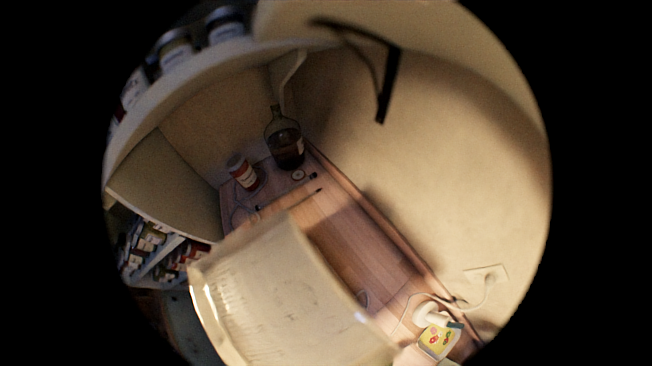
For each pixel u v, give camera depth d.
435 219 0.186
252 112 0.397
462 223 0.126
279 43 0.091
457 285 0.135
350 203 0.446
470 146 0.082
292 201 0.454
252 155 0.547
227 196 0.466
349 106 0.248
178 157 0.242
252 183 0.454
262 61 0.188
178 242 0.166
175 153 0.224
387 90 0.147
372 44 0.095
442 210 0.164
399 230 0.318
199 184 0.361
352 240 0.367
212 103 0.252
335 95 0.259
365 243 0.359
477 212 0.094
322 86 0.273
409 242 0.294
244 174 0.397
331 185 0.495
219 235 0.361
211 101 0.244
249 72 0.262
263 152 0.581
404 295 0.237
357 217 0.414
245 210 0.427
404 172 0.219
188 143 0.265
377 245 0.352
